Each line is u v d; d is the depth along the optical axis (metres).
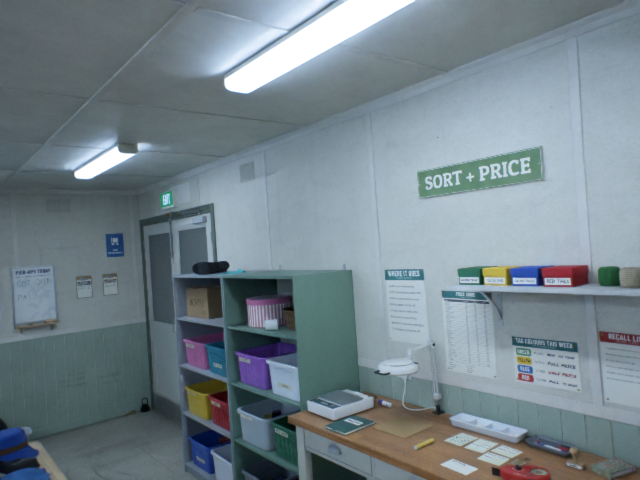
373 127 3.016
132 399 6.068
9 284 5.360
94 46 1.967
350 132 3.175
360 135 3.106
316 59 2.243
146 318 6.168
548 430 2.264
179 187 5.247
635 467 1.978
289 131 3.585
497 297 2.423
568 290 1.943
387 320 3.005
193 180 4.988
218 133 3.502
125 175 4.974
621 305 2.009
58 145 3.551
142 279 6.208
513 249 2.350
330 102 2.929
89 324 5.815
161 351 5.908
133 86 2.442
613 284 1.915
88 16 1.728
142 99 2.648
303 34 1.861
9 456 2.523
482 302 2.490
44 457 2.598
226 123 3.245
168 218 5.517
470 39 2.148
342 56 2.230
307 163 3.537
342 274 3.175
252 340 3.745
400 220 2.884
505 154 2.347
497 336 2.438
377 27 1.958
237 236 4.364
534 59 2.232
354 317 3.220
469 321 2.554
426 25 1.974
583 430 2.147
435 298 2.717
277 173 3.835
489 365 2.479
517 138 2.308
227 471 3.769
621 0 1.904
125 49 2.010
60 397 5.601
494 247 2.425
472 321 2.540
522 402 2.353
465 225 2.546
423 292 2.776
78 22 1.767
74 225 5.767
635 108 1.939
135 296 6.140
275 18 1.822
